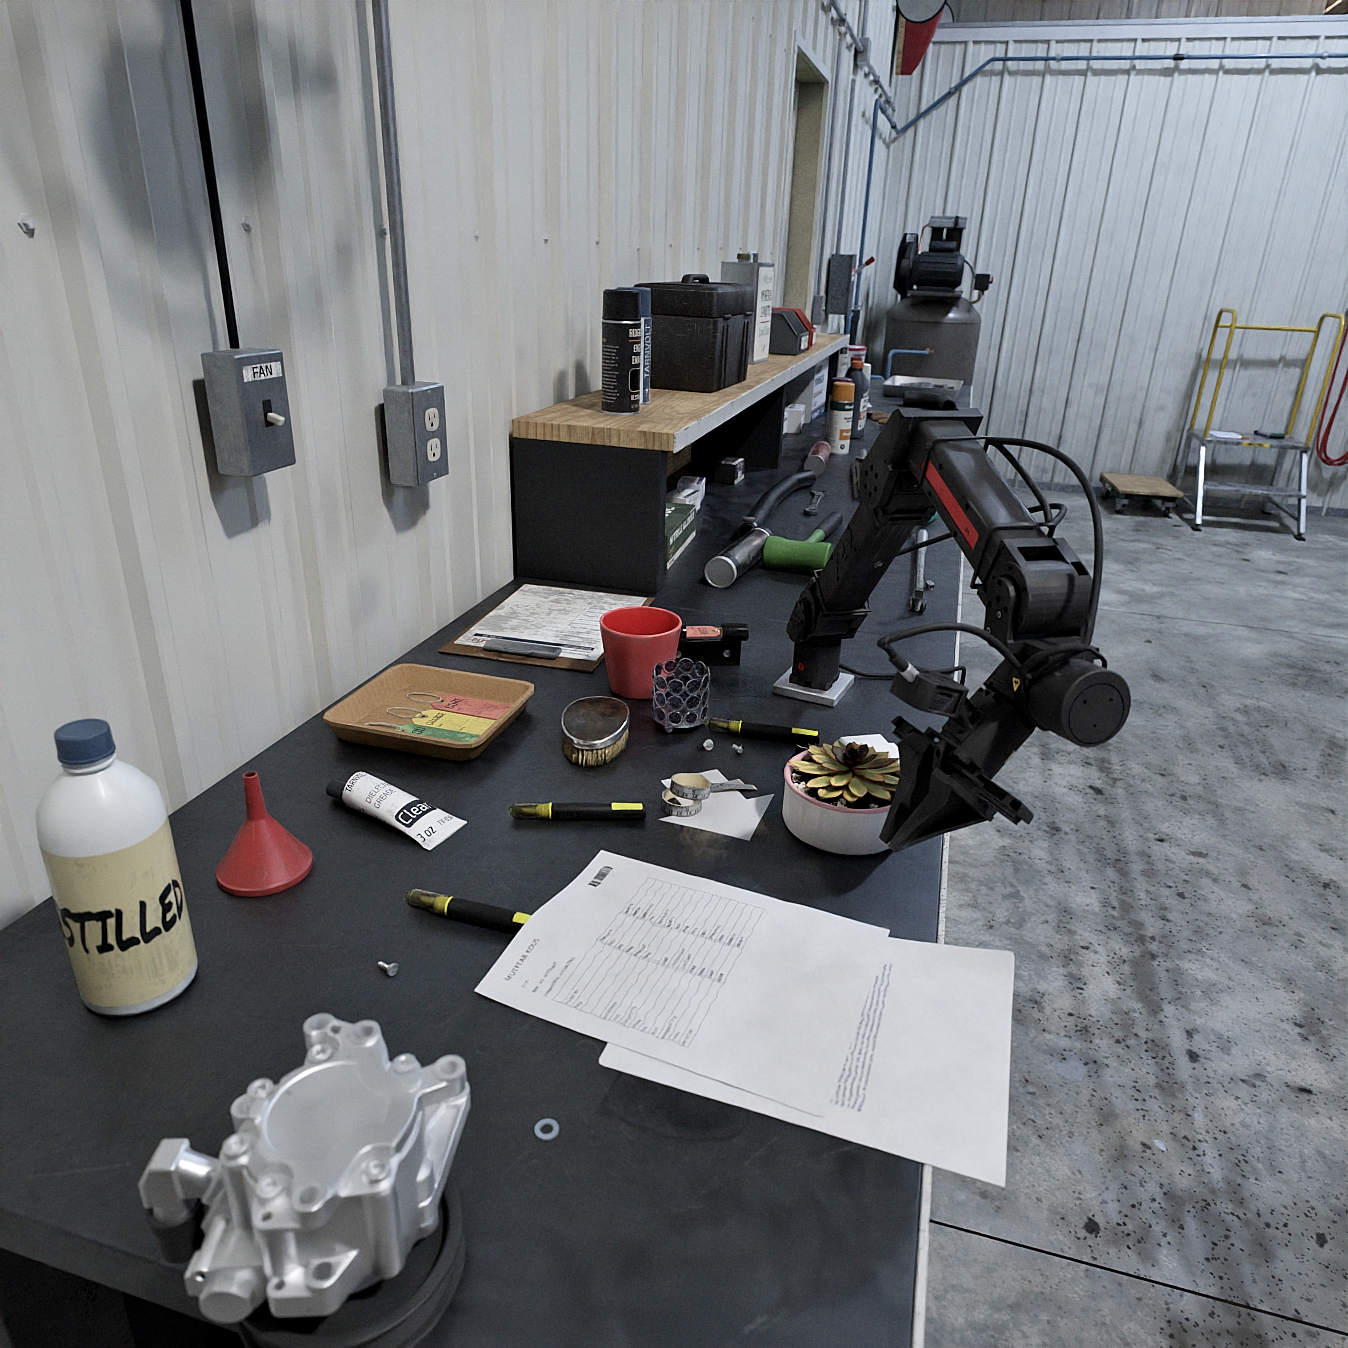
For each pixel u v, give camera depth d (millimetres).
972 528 840
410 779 1038
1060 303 6628
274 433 974
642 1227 573
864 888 888
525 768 1069
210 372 919
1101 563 743
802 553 1727
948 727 808
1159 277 6414
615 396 1633
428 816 949
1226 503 6797
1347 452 6392
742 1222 578
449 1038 703
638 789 1036
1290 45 5783
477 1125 635
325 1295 463
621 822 975
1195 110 6026
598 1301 532
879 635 1482
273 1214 448
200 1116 634
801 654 1250
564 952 781
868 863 925
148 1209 511
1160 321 6507
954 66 6284
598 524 1603
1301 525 6025
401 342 1215
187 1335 1086
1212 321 6424
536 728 1158
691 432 1594
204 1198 499
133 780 674
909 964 793
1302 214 6074
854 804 931
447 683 1231
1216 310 6395
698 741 1142
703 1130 637
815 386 3287
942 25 6202
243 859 847
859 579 1116
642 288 1686
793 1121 645
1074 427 6898
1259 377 6471
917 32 5964
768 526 2049
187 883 859
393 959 778
